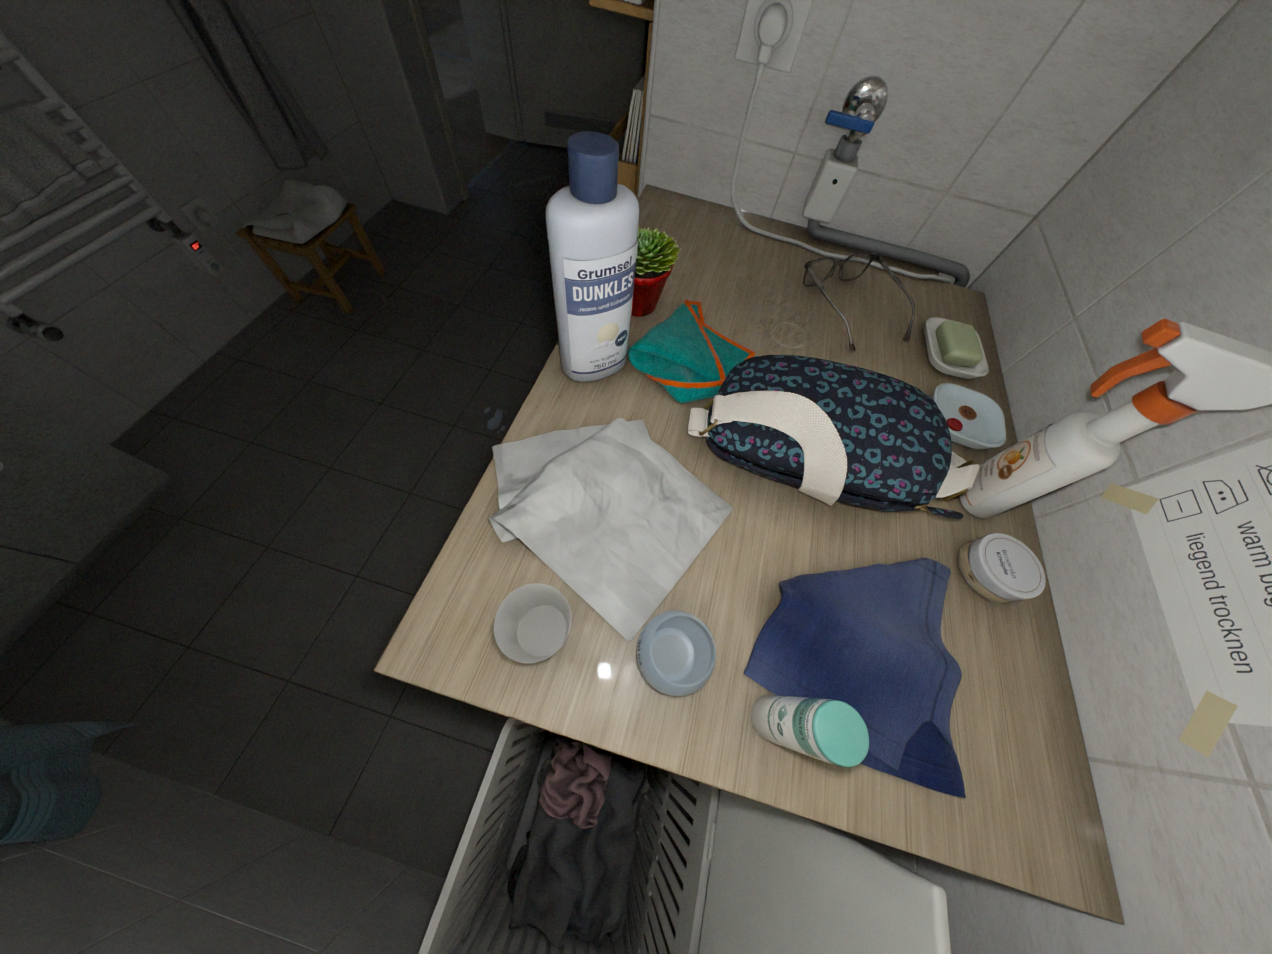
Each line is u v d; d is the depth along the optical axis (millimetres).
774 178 678
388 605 1178
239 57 1235
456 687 333
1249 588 297
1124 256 467
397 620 1162
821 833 402
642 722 336
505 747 601
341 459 1380
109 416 1298
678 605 384
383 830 948
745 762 330
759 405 403
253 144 1453
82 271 1153
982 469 457
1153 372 402
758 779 325
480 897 733
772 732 304
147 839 745
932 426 404
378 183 1990
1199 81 443
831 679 360
